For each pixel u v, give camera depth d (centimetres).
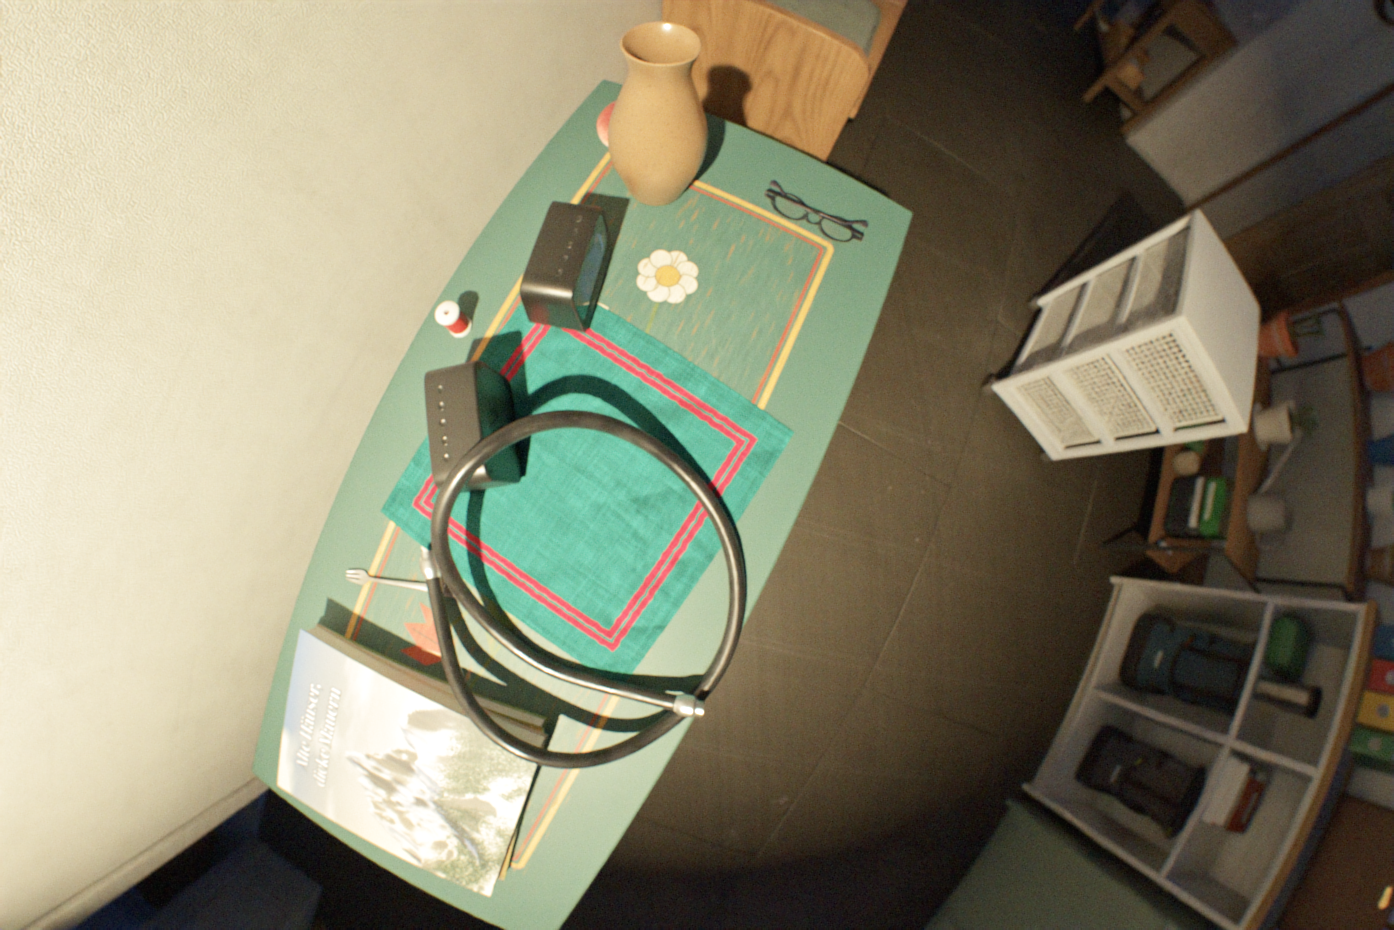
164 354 23.9
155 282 20.6
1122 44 102.8
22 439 13.6
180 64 13.6
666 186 43.9
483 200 56.1
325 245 35.6
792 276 49.8
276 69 20.2
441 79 35.8
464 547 46.0
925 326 113.3
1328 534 49.5
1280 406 56.4
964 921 82.0
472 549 46.0
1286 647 43.7
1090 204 122.1
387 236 43.2
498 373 44.0
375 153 34.7
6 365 11.3
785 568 106.4
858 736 102.8
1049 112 126.7
